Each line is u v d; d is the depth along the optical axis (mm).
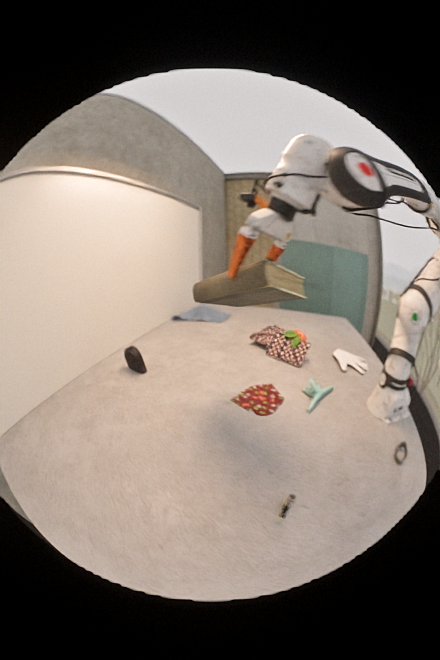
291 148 172
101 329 766
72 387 575
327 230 2252
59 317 541
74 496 196
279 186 220
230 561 116
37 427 341
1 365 284
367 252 2066
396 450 216
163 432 443
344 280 2429
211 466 348
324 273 2536
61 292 533
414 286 234
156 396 581
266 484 289
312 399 530
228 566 103
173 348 904
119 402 539
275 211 261
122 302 874
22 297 364
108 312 795
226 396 584
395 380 327
